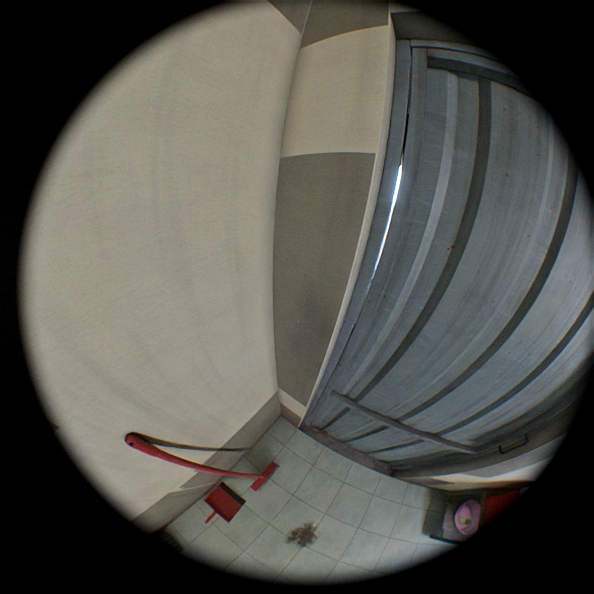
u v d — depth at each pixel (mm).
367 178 181
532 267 112
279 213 292
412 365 340
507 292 158
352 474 664
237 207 221
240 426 499
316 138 188
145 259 126
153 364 158
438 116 119
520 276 135
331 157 193
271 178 250
